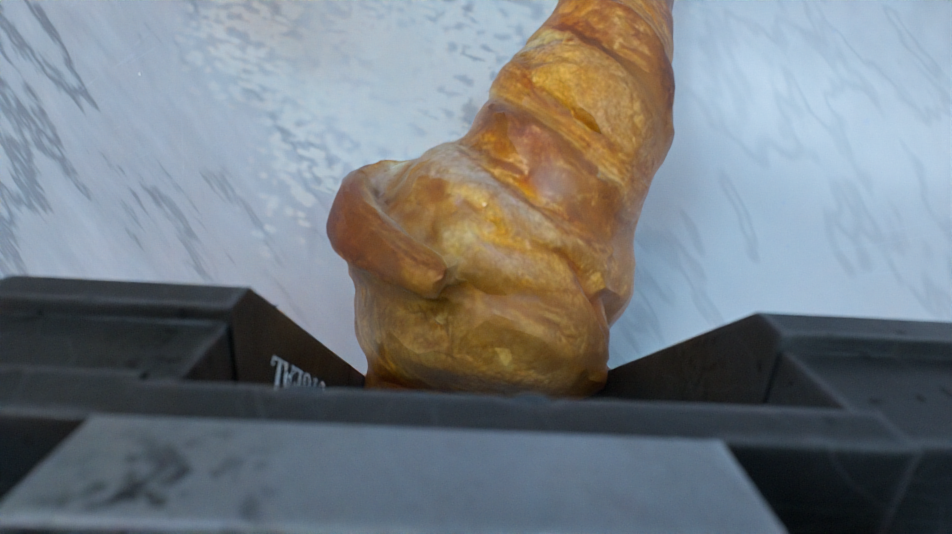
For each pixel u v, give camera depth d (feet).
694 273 0.466
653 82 0.353
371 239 0.324
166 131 0.538
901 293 0.440
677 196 0.461
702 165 0.455
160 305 0.166
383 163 0.420
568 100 0.348
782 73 0.436
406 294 0.343
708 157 0.453
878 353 0.175
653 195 0.465
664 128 0.370
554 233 0.328
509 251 0.323
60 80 0.552
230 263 0.543
